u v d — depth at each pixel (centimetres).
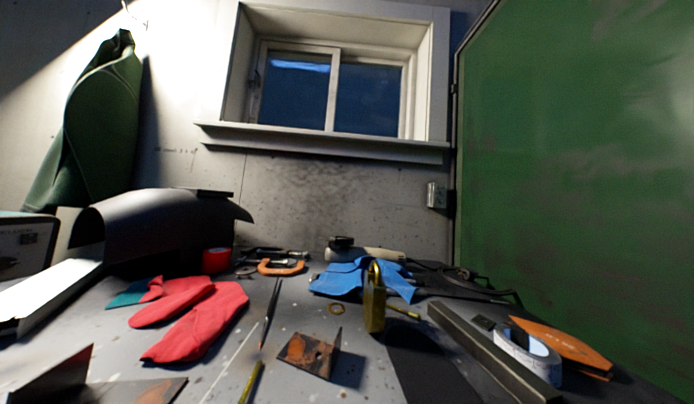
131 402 13.5
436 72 70.5
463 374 18.6
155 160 65.6
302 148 65.9
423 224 66.2
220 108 66.5
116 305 24.4
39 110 66.1
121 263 38.5
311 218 65.2
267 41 84.1
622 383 19.2
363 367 18.4
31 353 16.9
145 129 66.6
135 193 35.7
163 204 35.8
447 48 71.7
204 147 66.6
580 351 21.8
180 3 72.0
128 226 30.9
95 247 62.0
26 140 64.9
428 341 22.5
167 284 29.7
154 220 33.6
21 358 16.4
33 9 69.8
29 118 65.7
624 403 17.0
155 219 33.7
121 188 60.0
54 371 12.7
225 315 22.9
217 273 37.6
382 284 23.1
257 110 80.7
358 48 84.5
